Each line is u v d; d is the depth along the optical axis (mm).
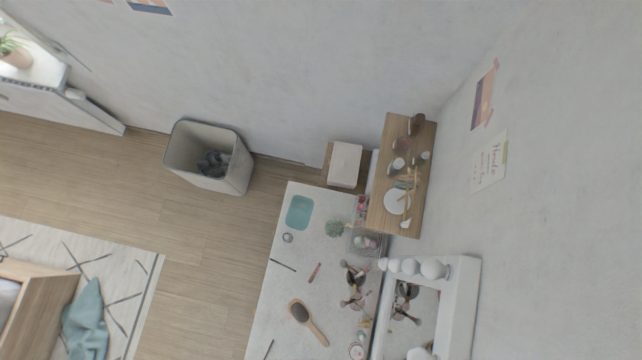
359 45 931
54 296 1979
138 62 1347
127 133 2395
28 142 2387
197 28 1025
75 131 2403
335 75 1112
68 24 1178
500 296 552
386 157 1129
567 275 417
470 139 831
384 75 1046
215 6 906
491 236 625
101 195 2293
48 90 1707
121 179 2318
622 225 357
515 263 531
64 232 2234
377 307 1472
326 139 1729
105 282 2157
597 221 390
